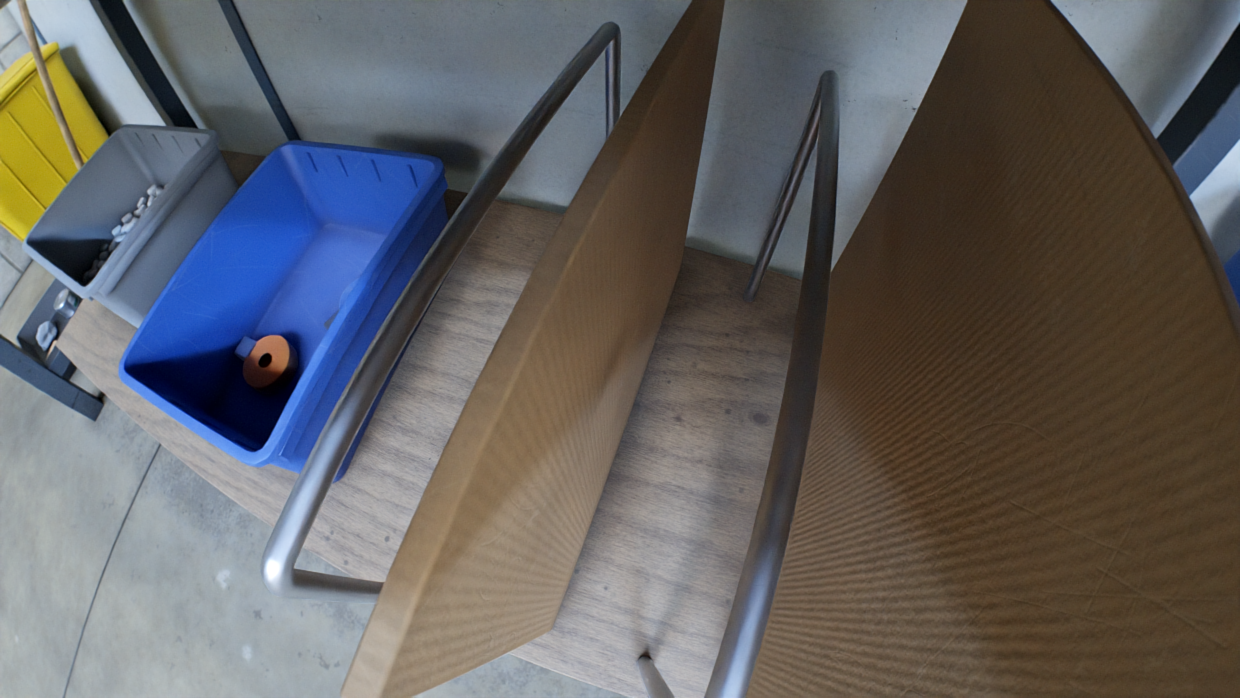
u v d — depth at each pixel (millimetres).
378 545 505
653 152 257
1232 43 172
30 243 493
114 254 448
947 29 366
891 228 407
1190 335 85
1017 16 205
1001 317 202
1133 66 282
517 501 193
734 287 680
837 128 316
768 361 624
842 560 308
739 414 589
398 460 556
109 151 611
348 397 213
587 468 366
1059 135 166
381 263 493
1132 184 116
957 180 281
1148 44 255
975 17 266
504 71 604
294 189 653
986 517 171
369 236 726
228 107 825
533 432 188
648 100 221
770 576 177
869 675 209
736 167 626
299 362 615
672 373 616
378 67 649
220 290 562
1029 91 194
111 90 872
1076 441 129
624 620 473
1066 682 91
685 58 265
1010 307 196
